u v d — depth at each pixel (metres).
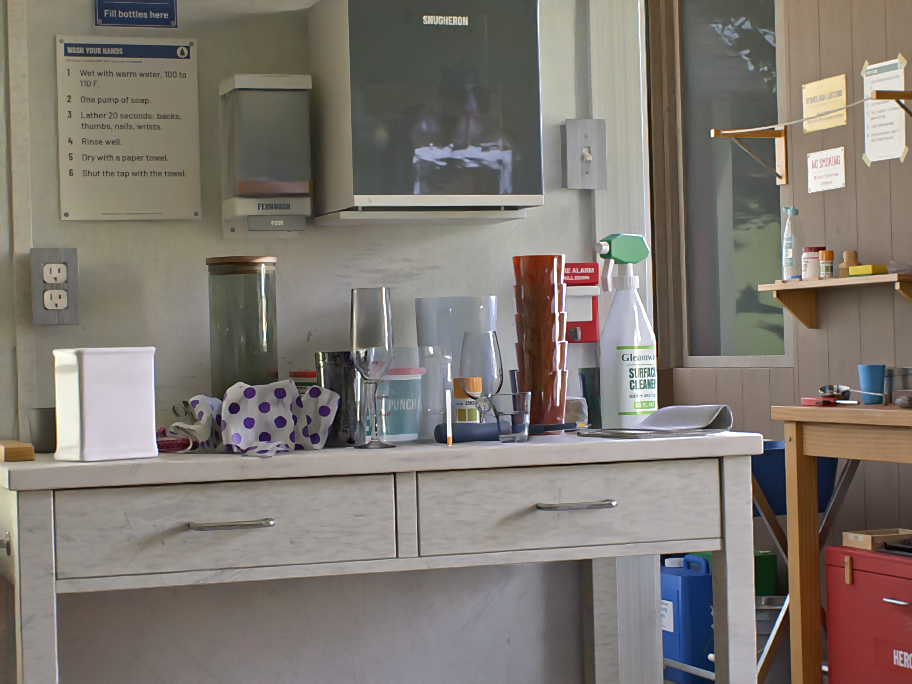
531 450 2.768
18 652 2.576
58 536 2.576
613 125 3.392
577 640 3.378
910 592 4.898
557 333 3.340
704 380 7.085
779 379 6.581
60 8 3.109
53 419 2.910
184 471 2.611
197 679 3.167
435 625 3.297
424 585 3.291
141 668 3.138
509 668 3.338
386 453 2.701
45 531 2.567
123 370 2.673
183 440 2.871
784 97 6.533
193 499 2.634
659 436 2.855
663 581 6.075
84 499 2.587
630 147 3.402
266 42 3.215
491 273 3.335
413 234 3.292
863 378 5.237
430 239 3.301
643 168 3.410
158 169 3.152
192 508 2.633
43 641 2.564
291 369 3.222
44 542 2.566
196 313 3.173
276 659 3.209
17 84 3.082
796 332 6.469
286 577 2.673
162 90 3.156
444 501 2.747
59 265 3.058
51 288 3.055
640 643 3.398
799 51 6.405
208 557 2.639
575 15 3.389
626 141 3.400
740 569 2.887
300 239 3.229
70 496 2.582
